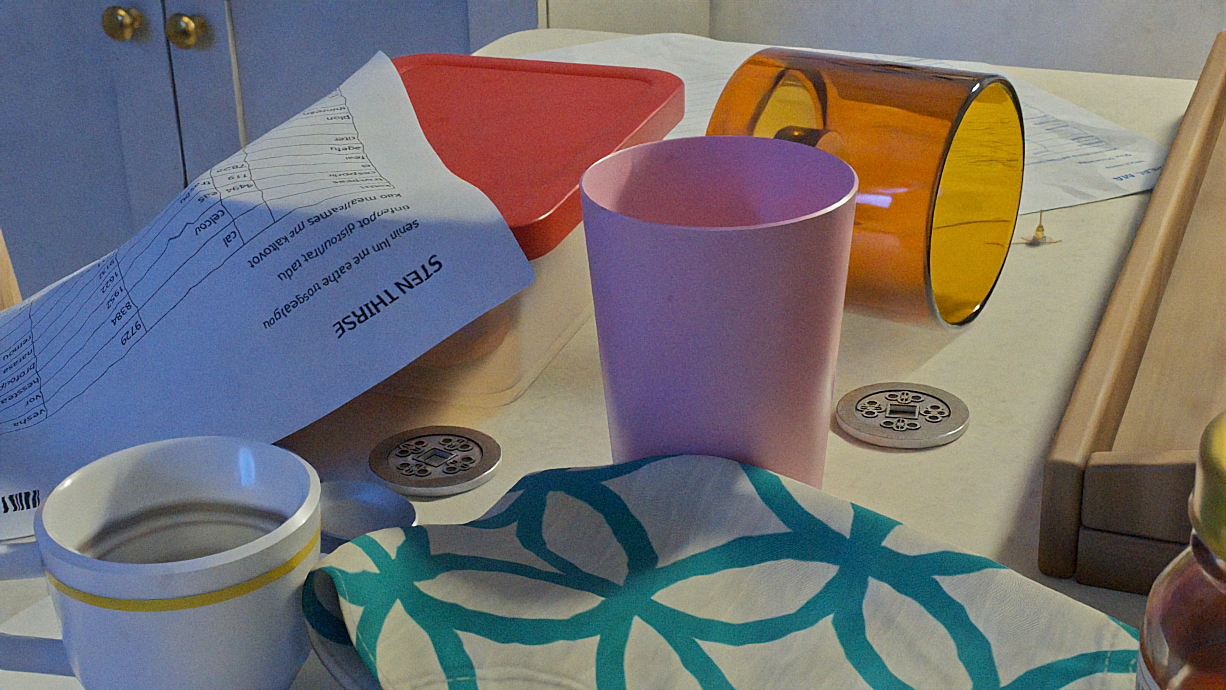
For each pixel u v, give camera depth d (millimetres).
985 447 571
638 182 539
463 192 577
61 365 605
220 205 587
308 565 424
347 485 548
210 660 412
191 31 1797
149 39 1858
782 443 510
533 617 447
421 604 439
